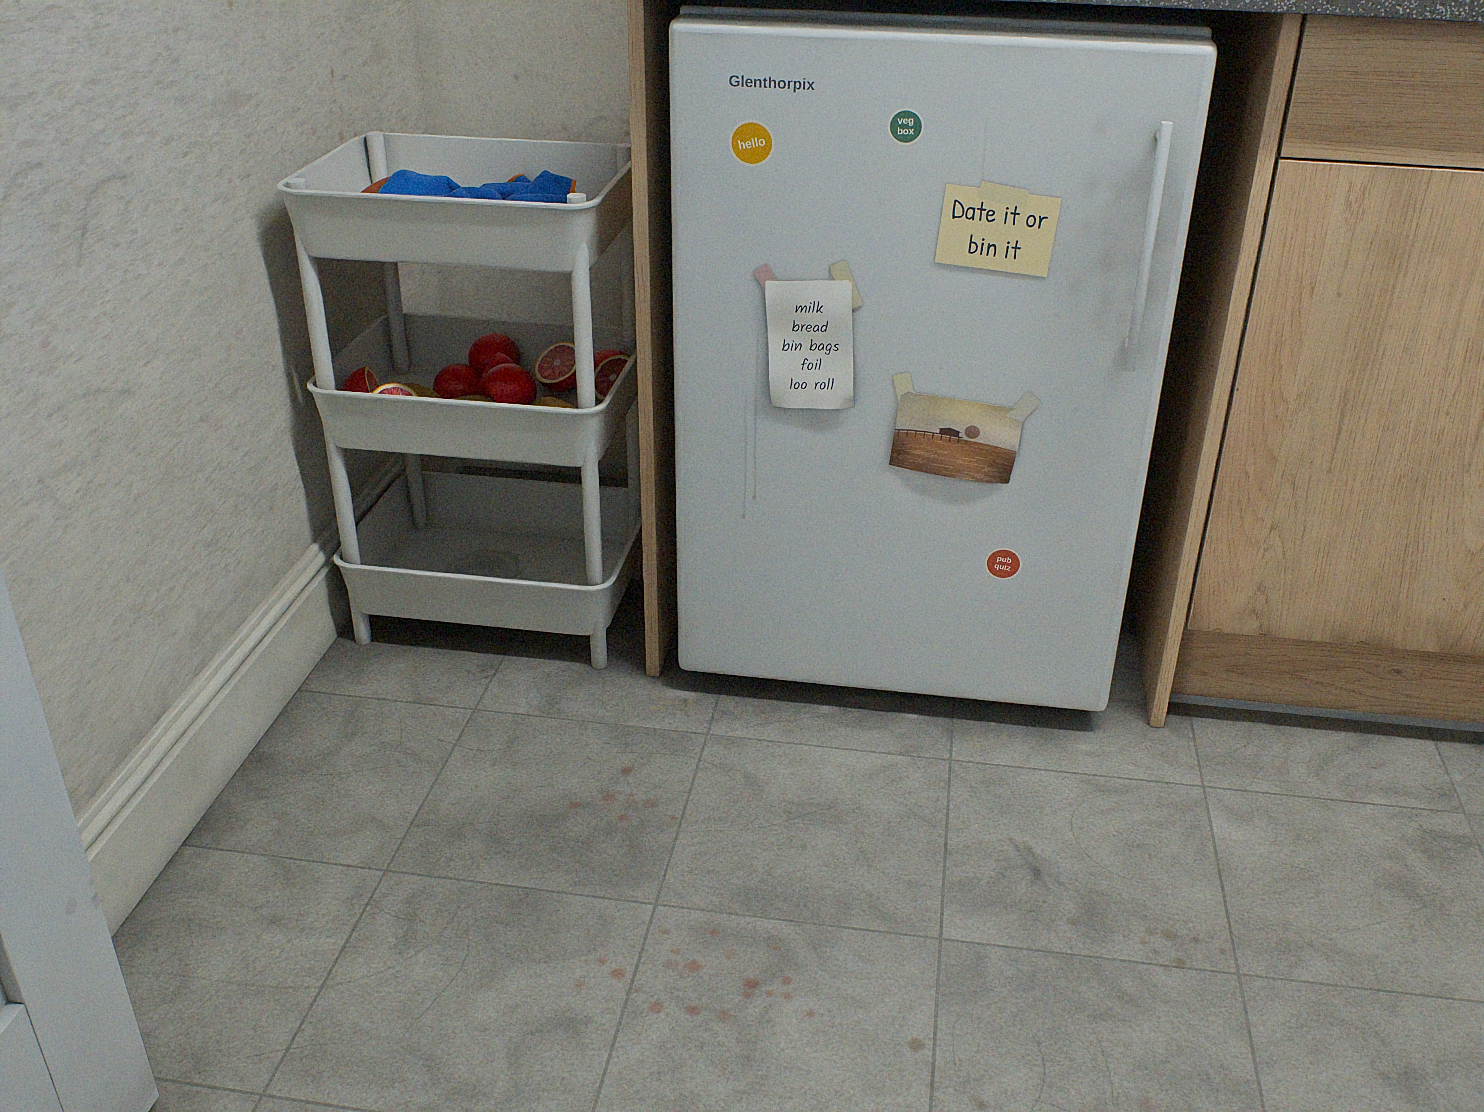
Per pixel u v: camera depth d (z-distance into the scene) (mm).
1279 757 1740
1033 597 1686
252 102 1616
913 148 1447
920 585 1702
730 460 1659
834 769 1710
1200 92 1376
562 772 1697
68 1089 1131
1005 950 1454
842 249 1511
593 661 1885
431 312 2236
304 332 1802
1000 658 1736
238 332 1634
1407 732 1788
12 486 1256
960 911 1502
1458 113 1377
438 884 1527
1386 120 1391
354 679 1860
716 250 1534
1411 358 1505
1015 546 1656
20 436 1261
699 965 1430
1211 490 1638
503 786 1673
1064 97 1398
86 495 1368
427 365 1990
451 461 2338
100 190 1345
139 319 1431
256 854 1563
